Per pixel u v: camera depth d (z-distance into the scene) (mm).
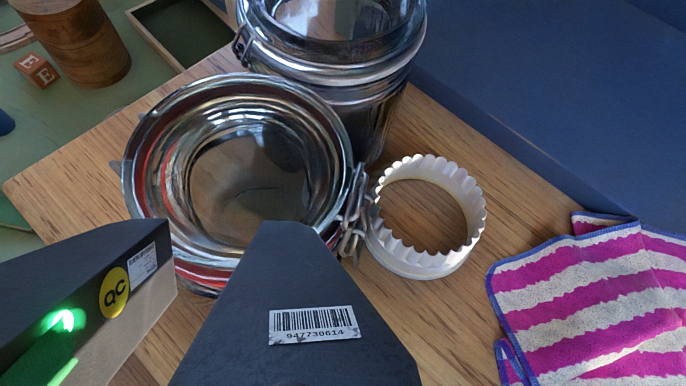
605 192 253
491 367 222
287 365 54
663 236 240
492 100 281
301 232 102
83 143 267
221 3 614
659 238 243
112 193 253
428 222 260
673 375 207
